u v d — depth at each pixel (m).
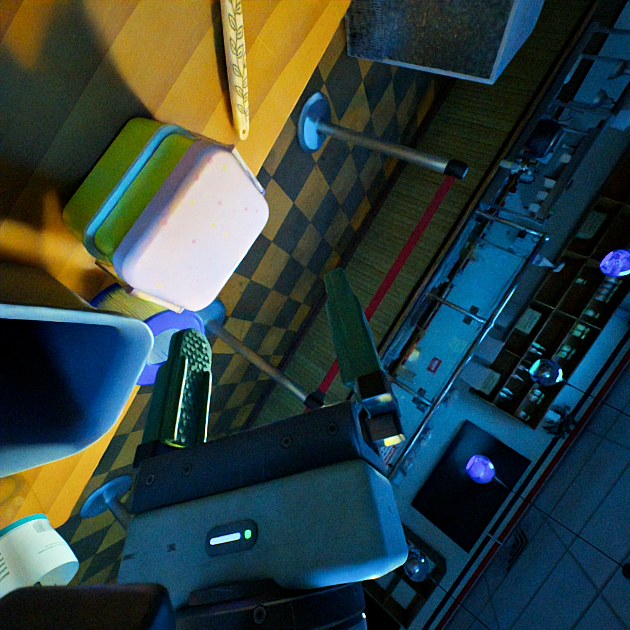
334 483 0.092
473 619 3.770
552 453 4.025
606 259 2.708
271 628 0.076
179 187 0.226
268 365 1.683
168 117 0.303
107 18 0.233
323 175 2.146
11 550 0.302
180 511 0.106
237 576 0.088
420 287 2.800
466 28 1.301
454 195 2.835
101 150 0.272
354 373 0.122
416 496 4.474
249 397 3.064
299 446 0.104
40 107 0.229
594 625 2.360
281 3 0.336
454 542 4.293
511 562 3.767
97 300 0.334
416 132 3.022
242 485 0.104
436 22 1.347
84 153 0.264
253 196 0.286
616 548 2.565
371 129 2.344
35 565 0.297
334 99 1.839
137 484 0.120
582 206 4.256
